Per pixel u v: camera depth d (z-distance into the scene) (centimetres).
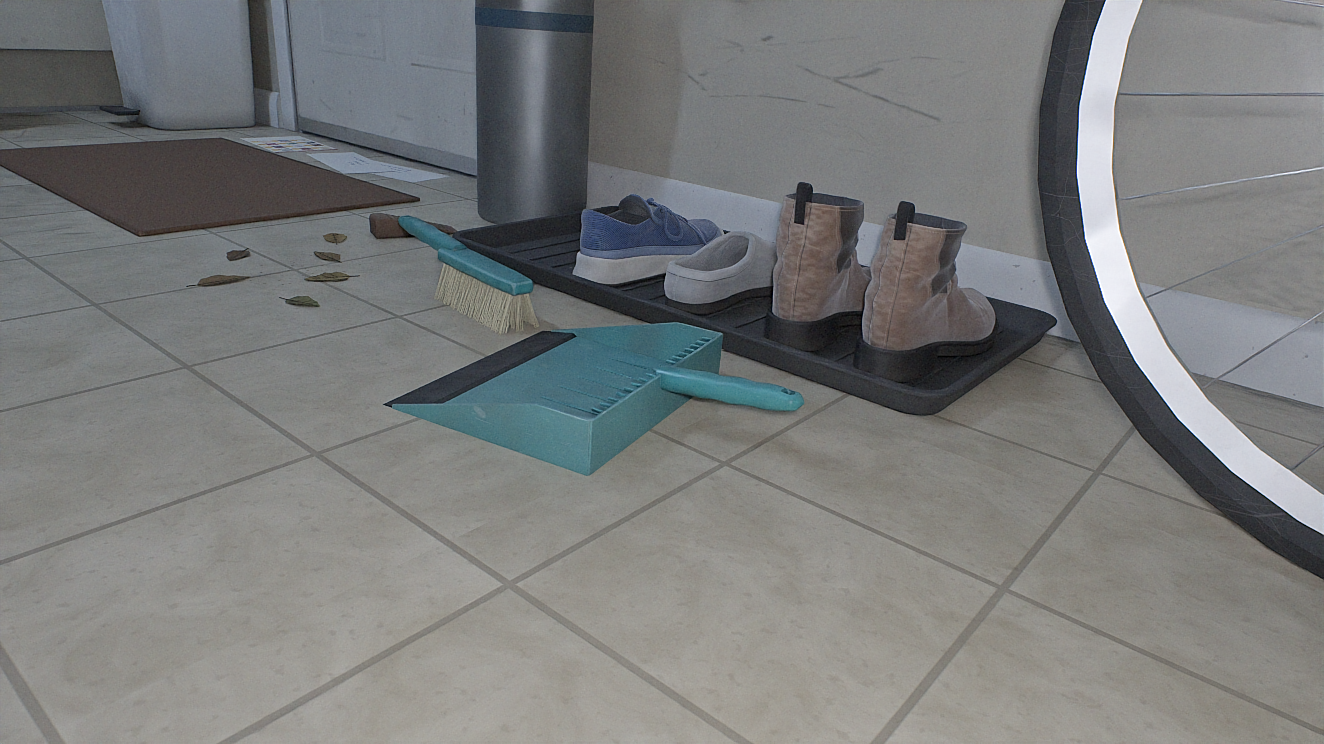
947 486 68.5
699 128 134.5
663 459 69.4
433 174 174.4
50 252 108.7
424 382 80.0
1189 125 92.5
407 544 56.2
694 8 129.4
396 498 61.2
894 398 80.3
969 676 48.3
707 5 127.8
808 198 87.6
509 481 64.5
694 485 65.9
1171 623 54.1
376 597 51.0
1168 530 64.6
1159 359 61.9
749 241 106.7
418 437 69.9
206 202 136.4
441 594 51.7
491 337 92.0
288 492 61.0
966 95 106.8
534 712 43.6
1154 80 93.5
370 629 48.4
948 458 73.1
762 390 69.2
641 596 52.9
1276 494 58.5
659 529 59.9
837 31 115.6
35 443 64.8
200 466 63.4
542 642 48.4
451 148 176.2
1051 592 56.3
